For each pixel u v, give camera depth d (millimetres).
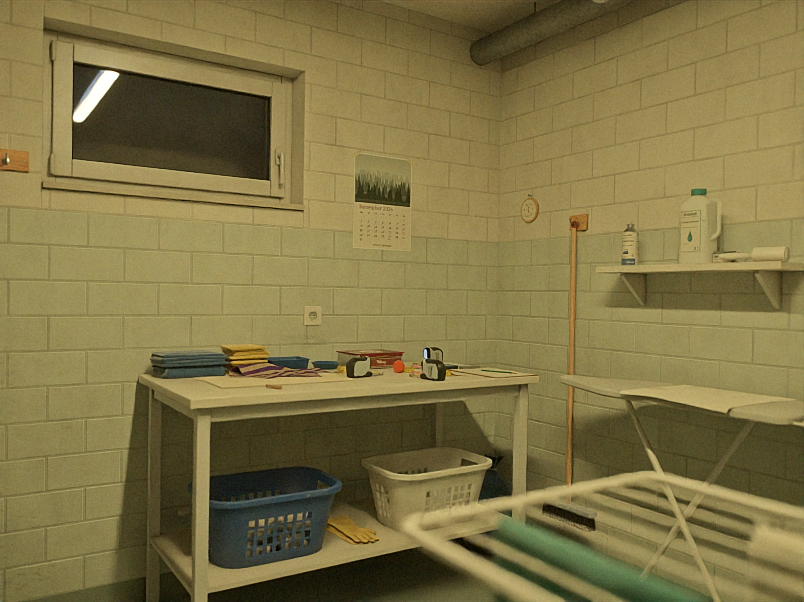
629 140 2884
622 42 2919
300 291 2976
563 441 3181
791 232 2324
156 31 2630
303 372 2666
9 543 2397
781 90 2355
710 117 2575
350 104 3091
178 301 2695
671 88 2717
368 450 3177
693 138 2636
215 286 2773
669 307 2716
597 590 718
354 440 3137
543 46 3312
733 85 2502
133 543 2621
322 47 3010
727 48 2523
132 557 2620
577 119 3126
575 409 3121
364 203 3138
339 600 2702
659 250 2757
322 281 3033
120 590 2599
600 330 3005
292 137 3076
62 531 2487
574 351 3129
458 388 2575
